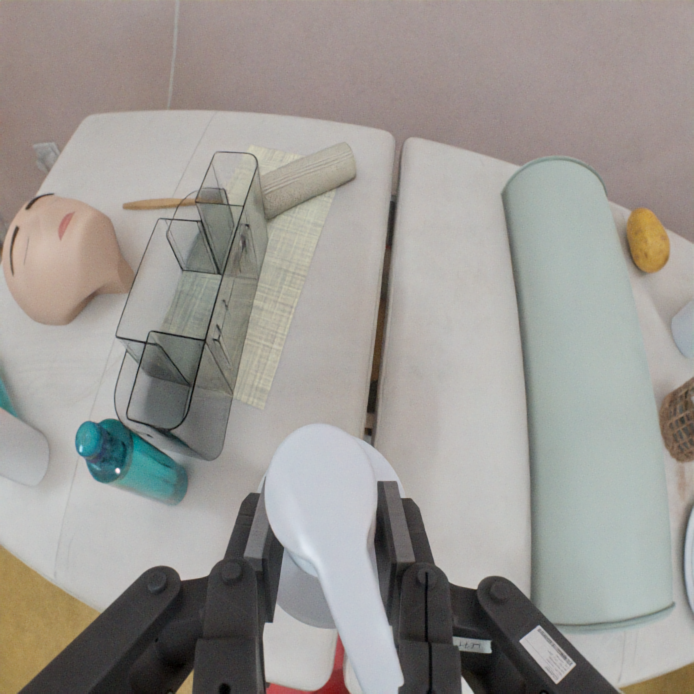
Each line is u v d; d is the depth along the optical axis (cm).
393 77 62.8
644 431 30.4
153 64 64.4
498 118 64.5
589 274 37.8
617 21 41.5
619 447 30.0
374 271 45.8
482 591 7.8
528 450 37.9
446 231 48.6
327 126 55.7
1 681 62.4
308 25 56.8
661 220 69.4
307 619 12.0
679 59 40.4
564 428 33.7
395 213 52.3
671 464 37.4
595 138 60.7
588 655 29.3
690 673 71.5
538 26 48.0
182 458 35.8
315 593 12.1
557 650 6.0
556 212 42.0
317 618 12.0
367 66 61.9
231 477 35.5
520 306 43.9
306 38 58.9
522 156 69.8
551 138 64.3
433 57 58.0
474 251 47.6
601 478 29.6
